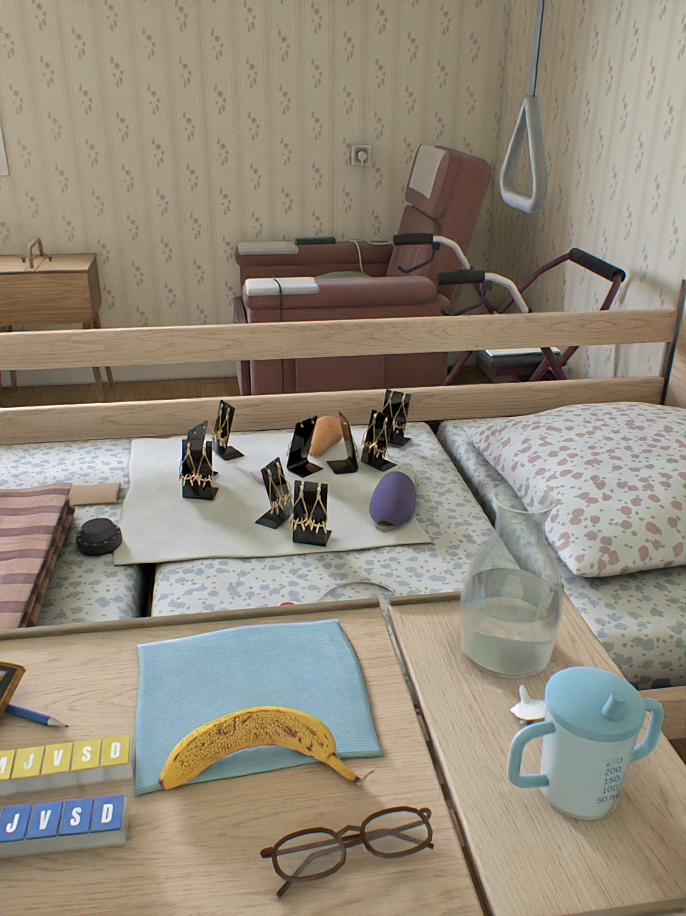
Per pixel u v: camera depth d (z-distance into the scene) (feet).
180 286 11.747
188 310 11.917
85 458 5.773
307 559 4.598
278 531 4.859
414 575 4.475
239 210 11.415
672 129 7.215
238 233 11.550
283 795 2.233
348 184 11.491
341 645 2.799
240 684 2.625
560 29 9.327
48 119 10.553
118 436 6.297
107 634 2.861
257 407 6.369
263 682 2.634
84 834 2.115
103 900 1.948
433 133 11.369
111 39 10.272
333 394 6.433
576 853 2.074
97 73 10.411
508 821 2.161
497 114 11.391
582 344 6.570
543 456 5.077
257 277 11.273
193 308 11.915
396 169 11.504
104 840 2.099
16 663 2.719
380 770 2.315
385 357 9.729
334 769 2.317
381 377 9.677
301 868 2.030
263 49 10.586
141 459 5.717
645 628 4.067
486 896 1.982
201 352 6.106
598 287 8.786
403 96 11.098
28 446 5.958
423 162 10.192
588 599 4.284
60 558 4.605
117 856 2.057
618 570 4.367
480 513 5.119
